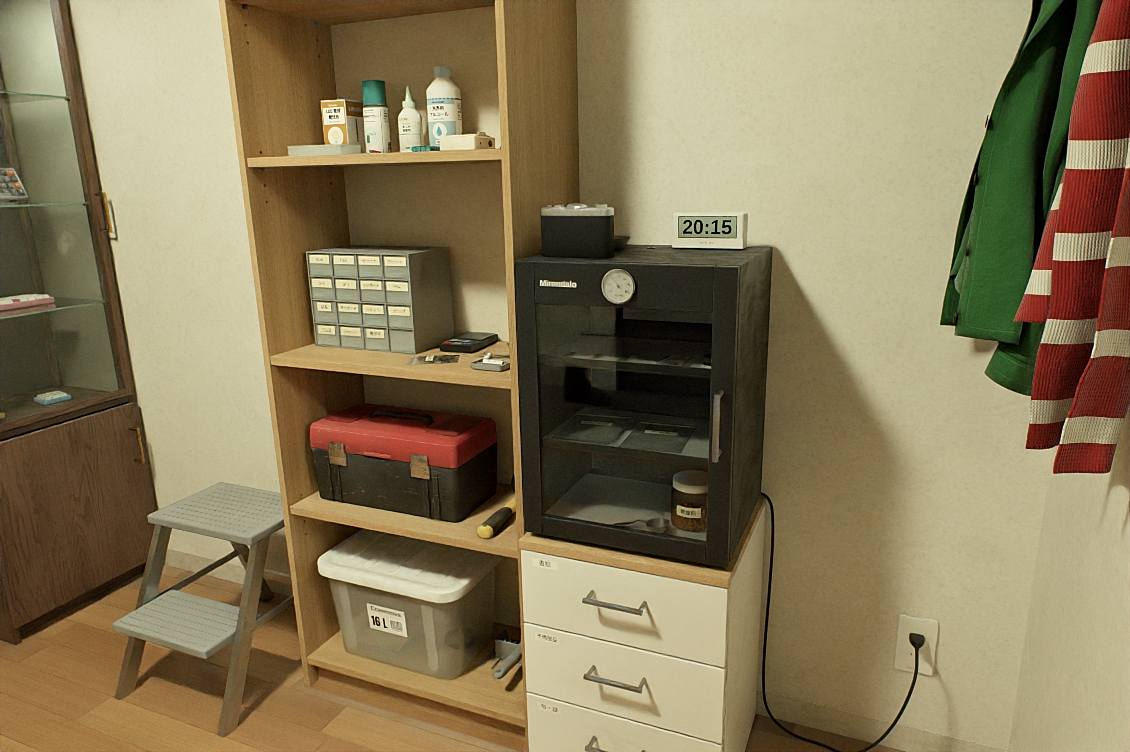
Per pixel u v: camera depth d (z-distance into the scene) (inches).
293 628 80.24
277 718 66.88
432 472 61.82
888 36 50.06
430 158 52.60
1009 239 43.10
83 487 82.78
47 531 79.60
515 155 50.75
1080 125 32.75
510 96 49.46
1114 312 31.86
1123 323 32.11
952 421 54.22
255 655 75.81
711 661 50.57
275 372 63.67
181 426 86.90
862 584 59.72
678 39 55.31
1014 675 56.78
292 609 83.80
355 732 64.99
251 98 58.99
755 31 53.16
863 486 57.83
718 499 47.98
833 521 59.41
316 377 68.25
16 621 77.47
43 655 76.53
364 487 65.31
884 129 51.46
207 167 76.00
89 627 81.20
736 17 53.42
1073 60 40.46
